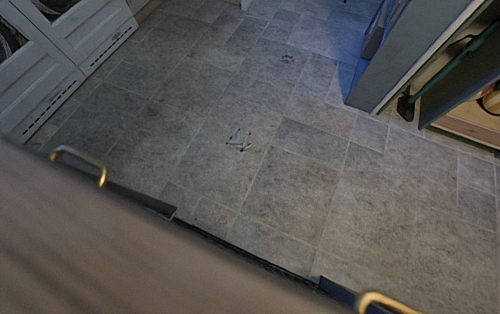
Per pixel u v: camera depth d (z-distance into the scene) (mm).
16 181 96
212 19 1554
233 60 1368
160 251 84
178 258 83
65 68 1160
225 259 88
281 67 1341
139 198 659
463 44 989
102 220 89
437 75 958
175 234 91
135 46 1439
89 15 1166
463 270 860
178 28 1514
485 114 1089
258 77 1305
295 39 1455
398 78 924
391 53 839
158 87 1279
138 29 1516
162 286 79
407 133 1140
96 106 1224
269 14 1576
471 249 894
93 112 1207
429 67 1160
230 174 1045
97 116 1194
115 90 1274
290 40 1450
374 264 876
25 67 989
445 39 701
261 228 941
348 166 1060
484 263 870
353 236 923
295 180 1031
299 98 1237
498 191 1002
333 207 977
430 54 765
